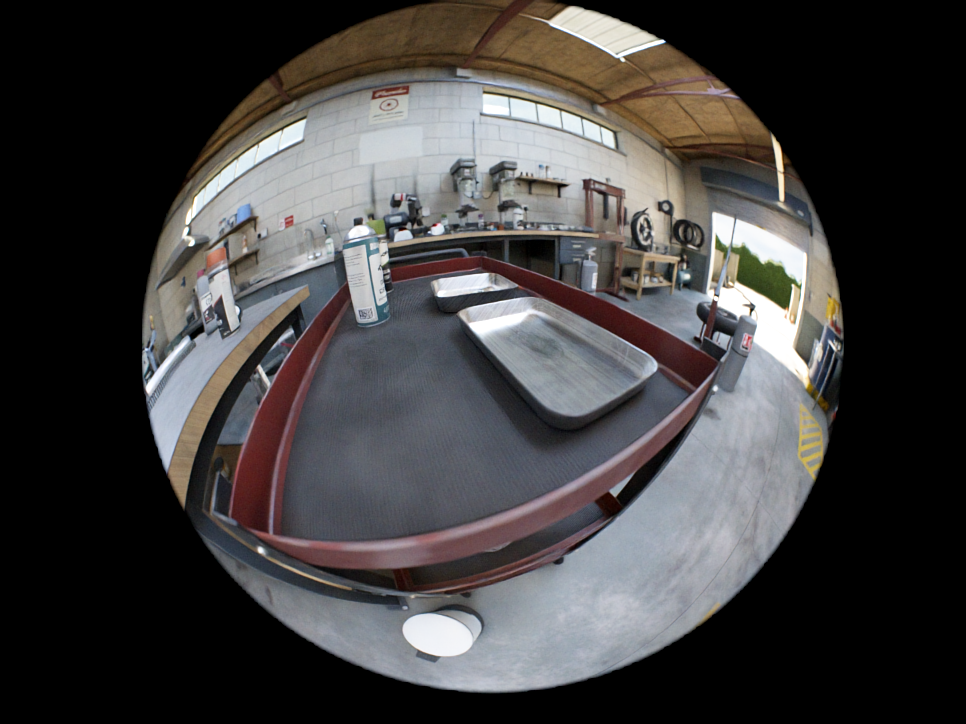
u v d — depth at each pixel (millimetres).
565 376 232
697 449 829
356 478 131
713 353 167
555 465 145
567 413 153
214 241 807
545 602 385
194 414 73
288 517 82
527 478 138
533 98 1702
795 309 2322
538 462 149
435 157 1801
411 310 430
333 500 110
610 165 2449
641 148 2420
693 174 2714
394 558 71
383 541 93
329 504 106
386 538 94
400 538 97
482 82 1351
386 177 1727
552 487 130
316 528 85
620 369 235
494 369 252
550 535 327
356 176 1590
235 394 215
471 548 88
